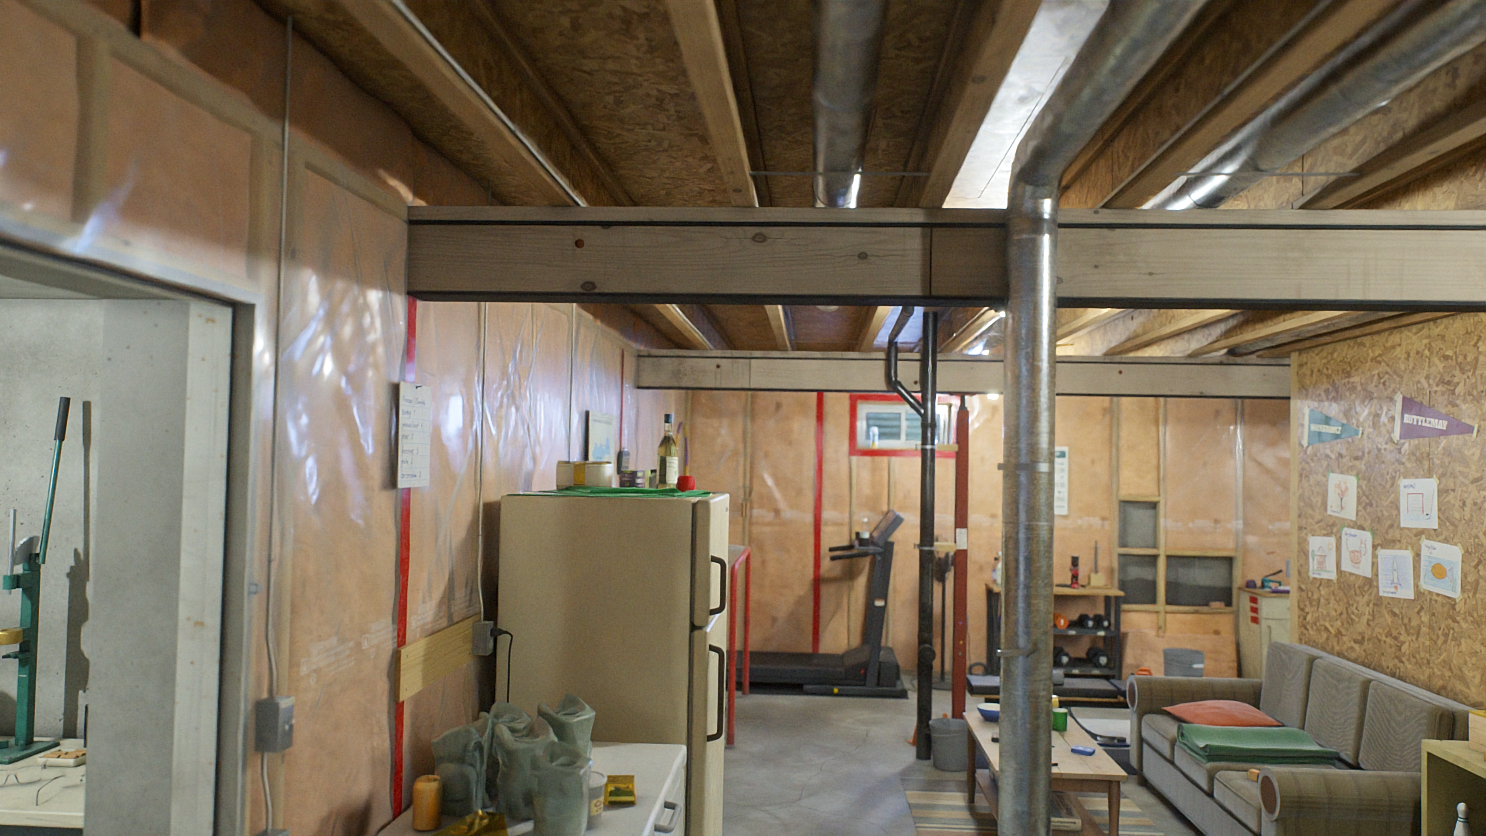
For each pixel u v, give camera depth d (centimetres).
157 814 201.1
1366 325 490.3
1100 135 273.1
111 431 204.3
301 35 222.3
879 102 256.5
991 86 180.3
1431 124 211.5
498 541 363.0
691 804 331.3
